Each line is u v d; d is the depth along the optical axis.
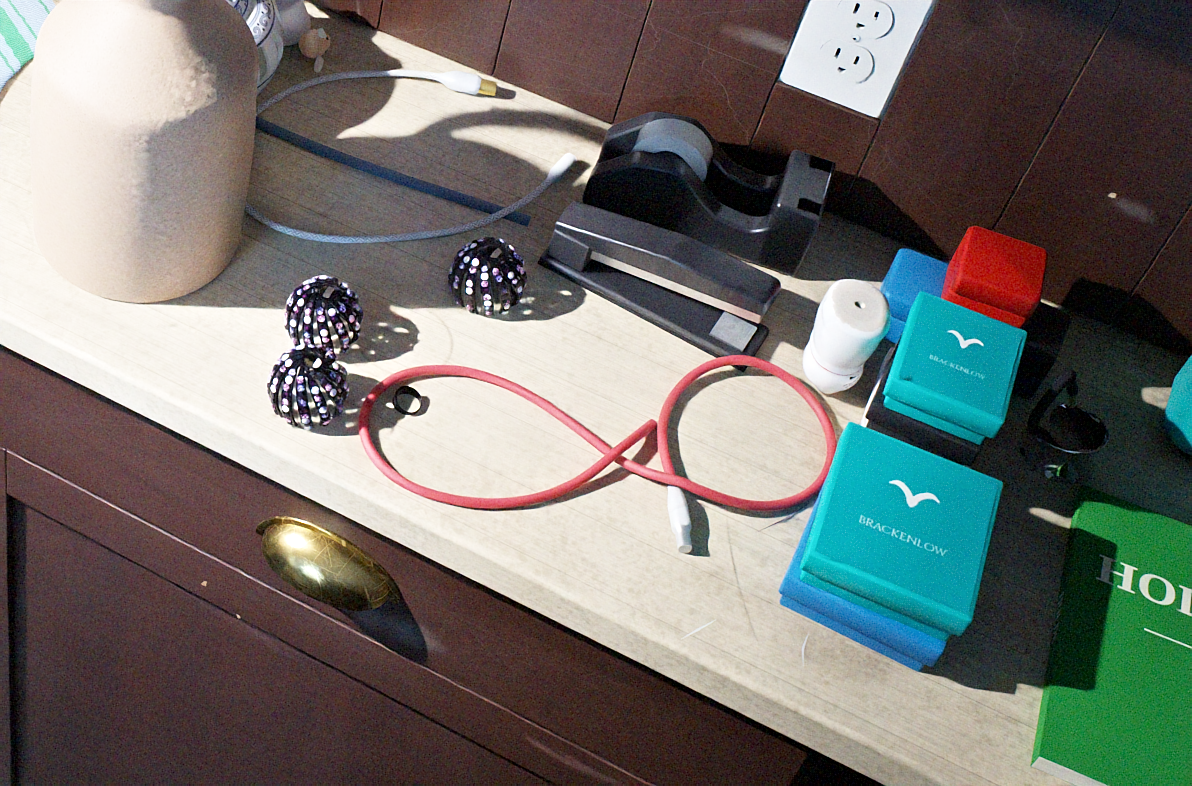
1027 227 1.216
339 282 1.187
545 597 1.079
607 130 1.340
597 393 1.171
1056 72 1.136
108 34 1.092
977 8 1.137
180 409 1.152
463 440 1.140
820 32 1.204
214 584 1.295
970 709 1.029
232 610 1.304
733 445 1.148
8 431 1.309
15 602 1.487
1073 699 1.023
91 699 1.526
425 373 1.170
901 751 1.009
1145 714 1.019
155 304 1.204
